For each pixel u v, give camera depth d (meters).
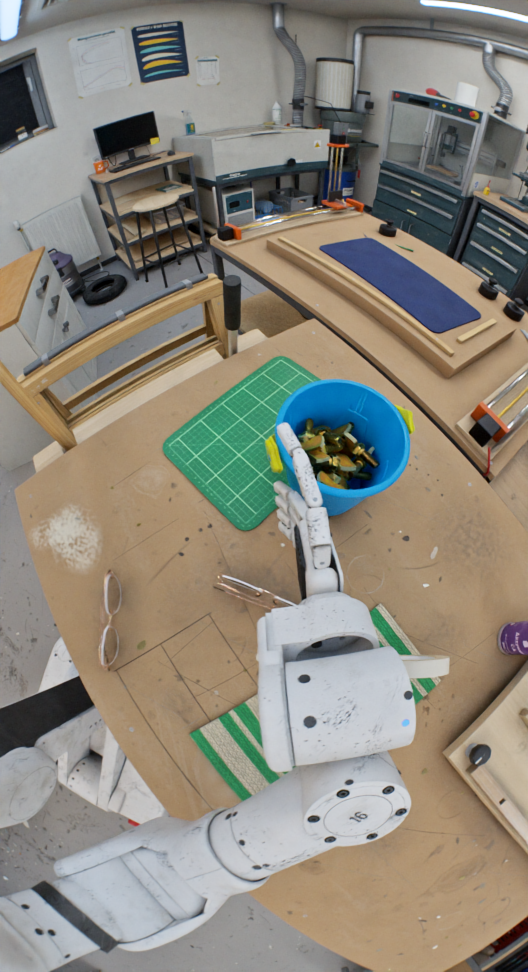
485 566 0.437
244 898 0.632
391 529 0.469
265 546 0.463
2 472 1.493
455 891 0.190
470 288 0.823
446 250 1.855
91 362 1.709
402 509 0.481
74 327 1.495
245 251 0.892
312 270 0.803
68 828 0.741
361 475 0.442
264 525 0.476
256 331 0.694
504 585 0.422
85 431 0.593
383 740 0.155
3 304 0.924
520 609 0.404
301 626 0.225
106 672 0.386
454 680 0.370
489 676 0.367
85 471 0.521
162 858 0.156
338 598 0.238
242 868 0.138
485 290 0.786
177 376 0.643
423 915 0.171
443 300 0.720
